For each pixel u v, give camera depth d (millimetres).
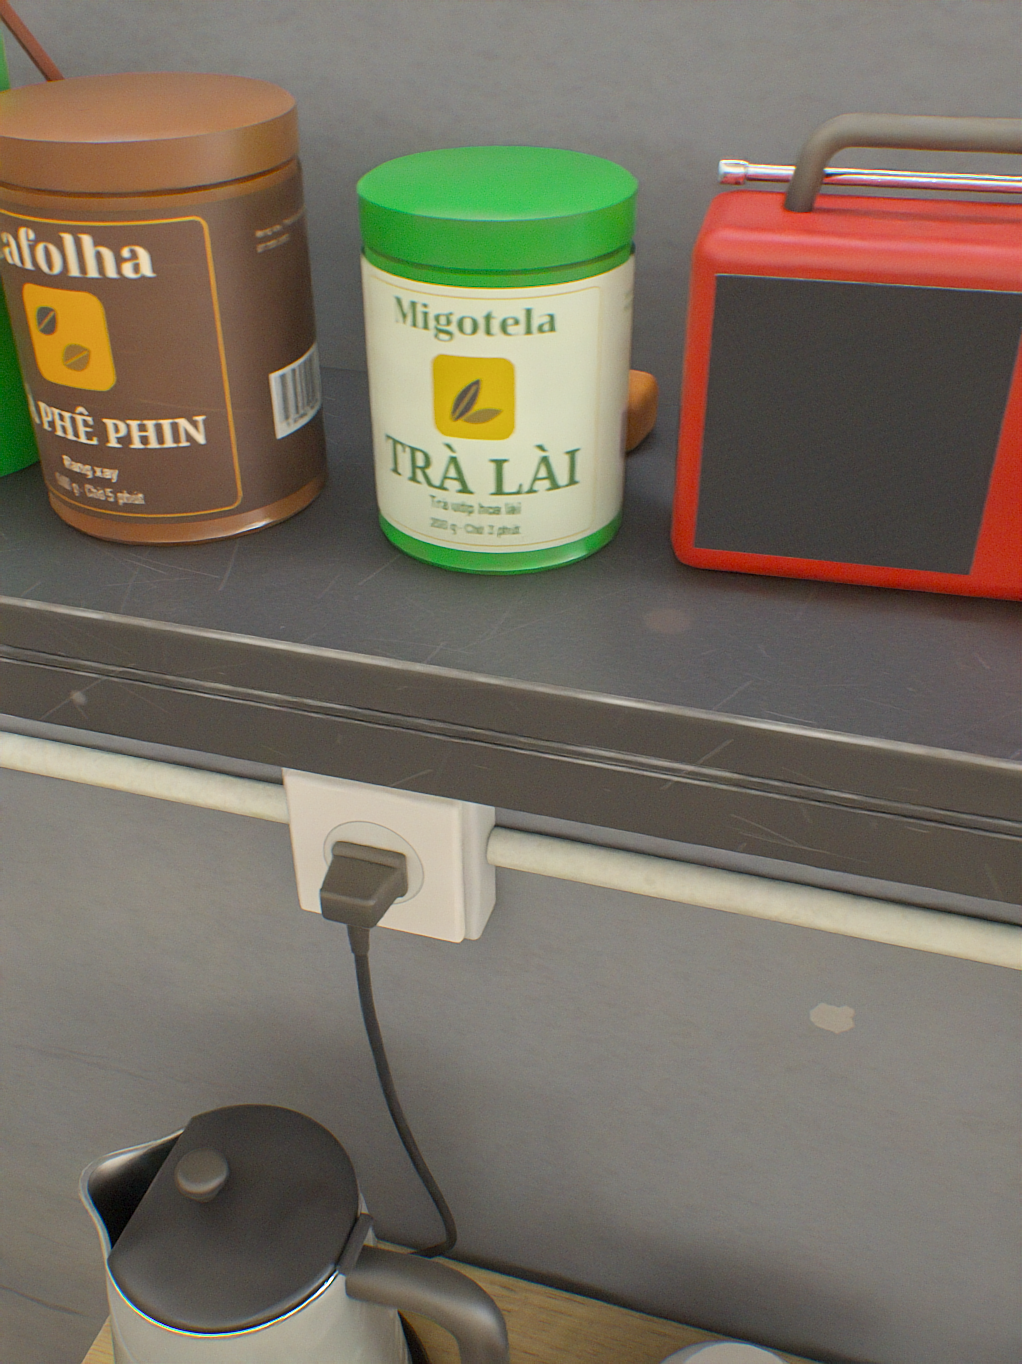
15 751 683
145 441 382
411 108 466
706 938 639
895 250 325
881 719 326
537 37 441
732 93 433
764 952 633
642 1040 691
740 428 356
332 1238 604
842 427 349
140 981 791
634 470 445
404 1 447
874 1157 688
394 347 360
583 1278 824
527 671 345
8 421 436
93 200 346
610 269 352
